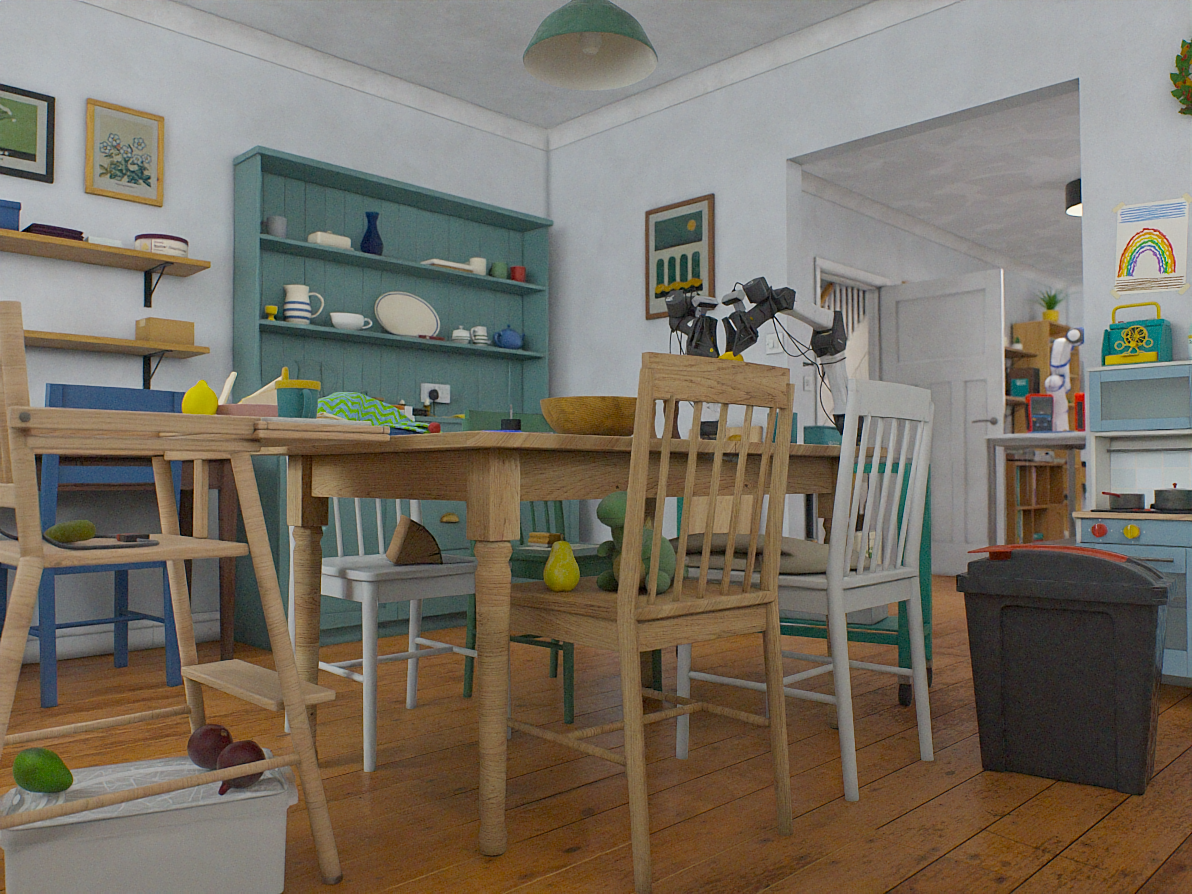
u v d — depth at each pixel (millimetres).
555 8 3746
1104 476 3059
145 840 1399
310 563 2148
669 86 4480
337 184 4153
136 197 3615
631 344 4699
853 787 1933
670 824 1809
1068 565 2028
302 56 4112
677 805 1914
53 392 2727
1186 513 2704
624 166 4755
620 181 4773
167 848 1412
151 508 3655
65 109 3461
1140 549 2758
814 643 3754
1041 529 7602
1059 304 9074
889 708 2704
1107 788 2003
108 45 3571
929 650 2953
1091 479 3004
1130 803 1910
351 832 1768
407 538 2294
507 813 1869
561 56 2489
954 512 6169
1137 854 1652
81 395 2788
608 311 4818
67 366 3453
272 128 4038
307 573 2146
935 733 2440
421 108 4579
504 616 1666
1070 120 4920
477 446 1555
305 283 4096
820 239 6023
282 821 1495
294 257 4062
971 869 1596
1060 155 5463
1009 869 1594
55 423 1307
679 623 1629
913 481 2191
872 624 2845
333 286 4192
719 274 4313
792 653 2465
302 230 4090
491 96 4621
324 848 1539
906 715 2625
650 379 1521
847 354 9225
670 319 2843
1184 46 2953
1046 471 7582
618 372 4760
